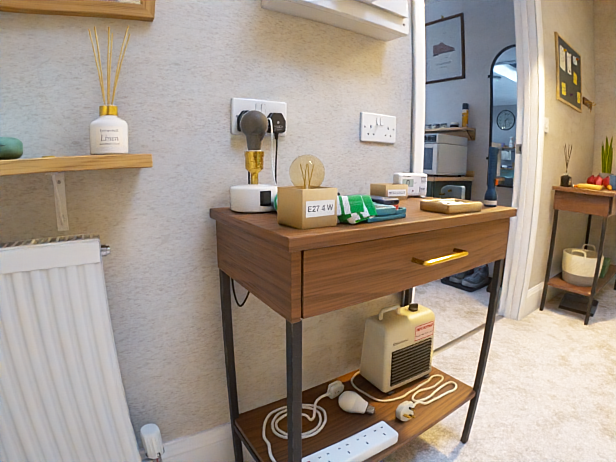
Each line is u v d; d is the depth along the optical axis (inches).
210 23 28.48
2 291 19.97
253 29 30.75
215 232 32.17
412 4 40.97
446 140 97.85
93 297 23.70
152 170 28.16
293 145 35.22
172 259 30.30
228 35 29.59
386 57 40.20
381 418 34.55
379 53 39.50
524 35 64.46
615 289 88.50
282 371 39.04
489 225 31.80
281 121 32.71
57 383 22.72
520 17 64.63
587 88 86.68
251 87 31.73
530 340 64.92
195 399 33.49
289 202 21.93
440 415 34.42
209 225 31.74
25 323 21.07
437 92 116.02
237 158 32.19
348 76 37.57
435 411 35.14
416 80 42.60
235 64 30.48
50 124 23.10
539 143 67.02
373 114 39.94
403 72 42.11
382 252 23.95
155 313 30.11
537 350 60.77
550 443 37.04
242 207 27.50
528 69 65.36
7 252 19.89
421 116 44.01
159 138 28.03
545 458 34.76
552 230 75.24
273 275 22.11
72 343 23.24
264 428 32.74
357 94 38.64
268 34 31.66
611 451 33.88
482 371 37.27
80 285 23.21
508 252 75.34
